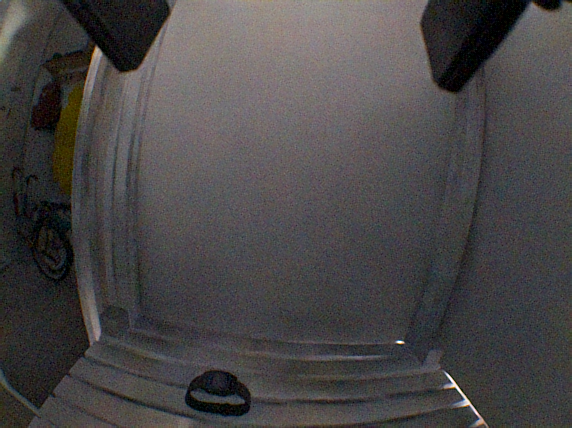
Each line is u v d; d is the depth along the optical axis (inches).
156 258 14.88
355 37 13.10
